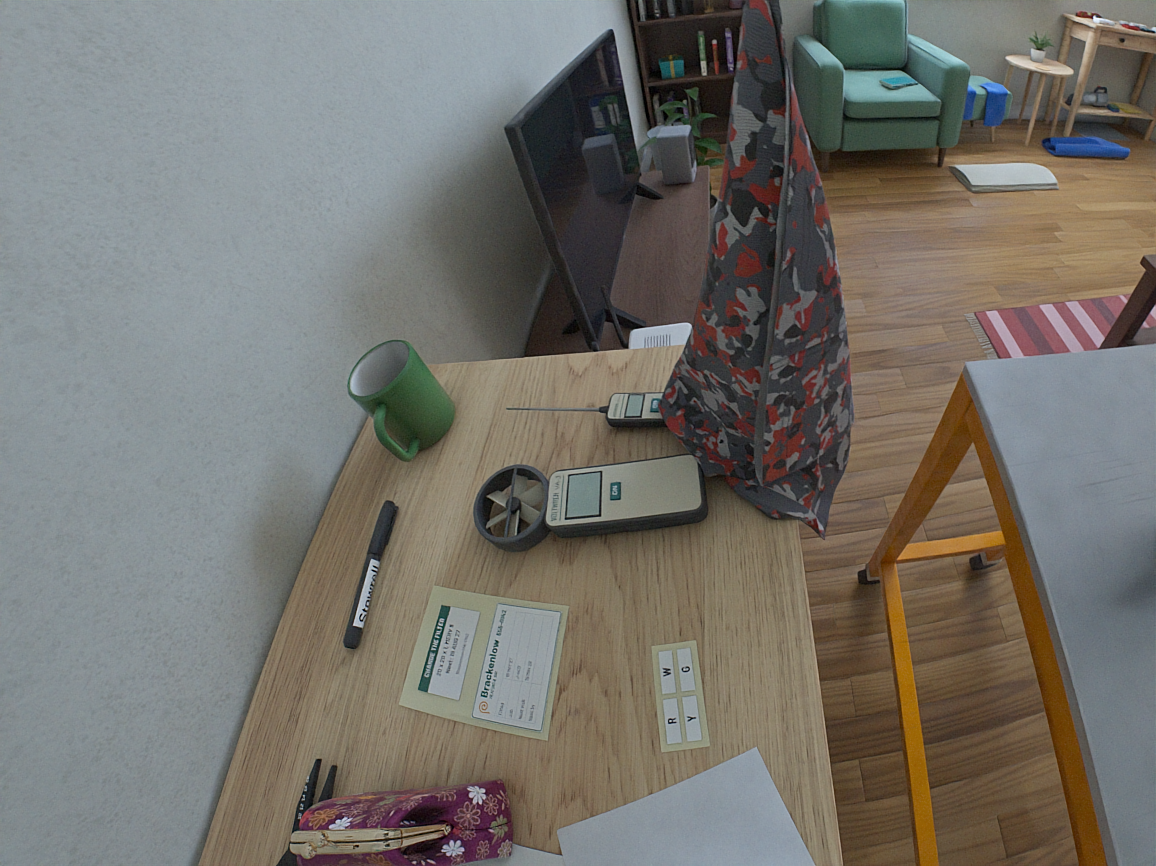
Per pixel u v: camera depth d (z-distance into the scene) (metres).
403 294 0.556
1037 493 0.330
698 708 0.255
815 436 0.350
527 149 0.570
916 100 2.085
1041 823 0.536
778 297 0.266
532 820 0.196
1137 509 0.303
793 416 0.322
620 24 2.006
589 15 1.502
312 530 0.348
